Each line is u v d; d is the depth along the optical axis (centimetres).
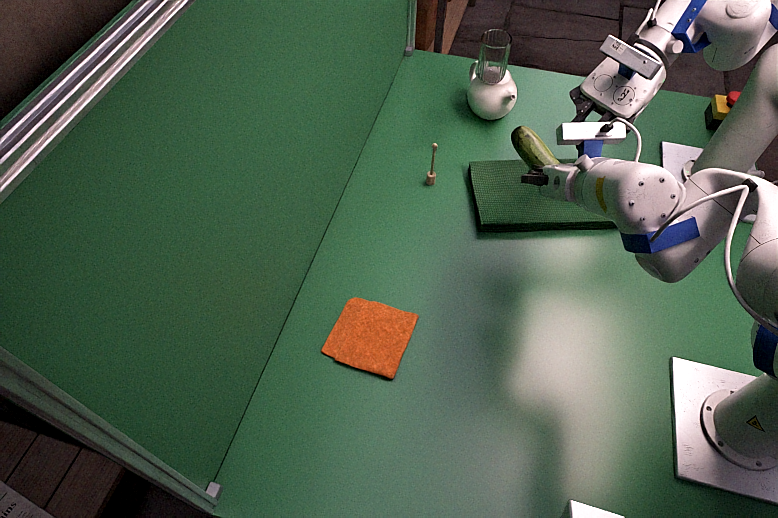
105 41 37.1
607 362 88.6
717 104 121.1
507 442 80.6
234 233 65.4
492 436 81.1
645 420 82.7
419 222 106.6
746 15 73.4
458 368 87.8
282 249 83.3
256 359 83.1
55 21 121.0
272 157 71.5
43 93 33.5
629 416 83.1
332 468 78.2
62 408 40.0
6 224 33.3
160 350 54.6
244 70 58.6
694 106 129.0
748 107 94.7
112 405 48.7
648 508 75.2
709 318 93.7
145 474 53.6
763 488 75.8
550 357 89.1
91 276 42.0
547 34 293.8
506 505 75.3
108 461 113.9
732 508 75.2
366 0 97.0
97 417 43.7
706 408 82.4
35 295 36.9
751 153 100.1
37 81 120.1
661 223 57.9
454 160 117.3
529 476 77.7
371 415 83.0
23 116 32.1
